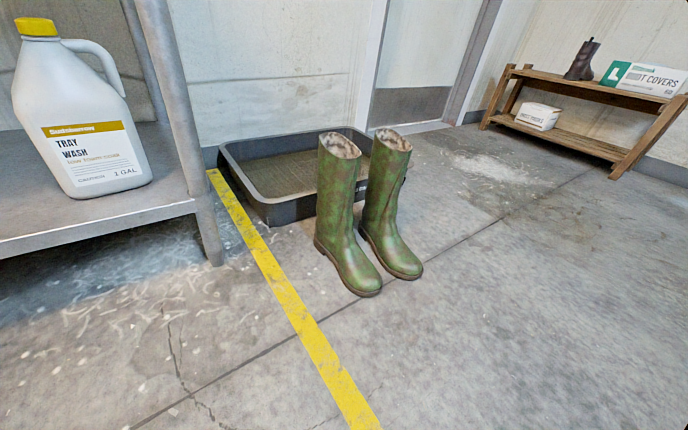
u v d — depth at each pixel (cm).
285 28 101.6
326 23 109.2
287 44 105.0
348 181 63.9
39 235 46.0
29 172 59.0
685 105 142.0
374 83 138.4
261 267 74.6
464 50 180.4
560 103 187.2
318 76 119.7
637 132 162.9
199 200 58.3
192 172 54.6
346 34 116.6
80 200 53.5
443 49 168.7
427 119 197.9
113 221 51.1
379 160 71.4
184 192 59.4
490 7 164.0
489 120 197.1
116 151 52.4
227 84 100.6
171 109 47.0
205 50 91.2
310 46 110.5
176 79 44.8
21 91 42.8
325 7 105.7
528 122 185.4
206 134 105.9
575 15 170.9
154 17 39.5
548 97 191.6
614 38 160.6
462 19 164.3
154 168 66.0
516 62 201.4
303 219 93.5
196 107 98.8
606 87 146.2
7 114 74.7
